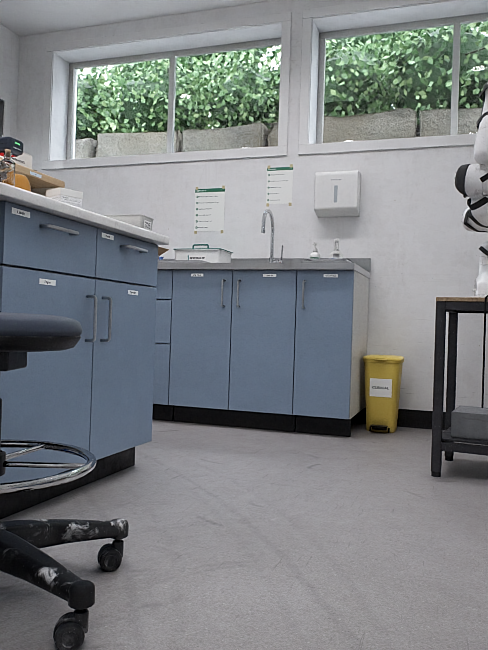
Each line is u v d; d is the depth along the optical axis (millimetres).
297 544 1640
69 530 1349
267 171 4001
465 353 3598
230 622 1197
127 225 2157
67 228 1898
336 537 1705
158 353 3582
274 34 4151
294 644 1122
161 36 4251
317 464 2608
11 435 1687
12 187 1604
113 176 4365
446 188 3648
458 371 3608
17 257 1689
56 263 1852
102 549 1430
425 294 3675
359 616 1240
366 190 3798
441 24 3859
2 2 4149
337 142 3860
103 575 1399
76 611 1087
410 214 3711
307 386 3298
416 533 1761
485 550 1641
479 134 2222
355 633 1170
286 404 3333
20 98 4631
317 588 1367
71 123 4707
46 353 1819
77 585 1083
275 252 3976
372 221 3782
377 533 1749
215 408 3463
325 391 3266
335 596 1329
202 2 4063
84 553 1527
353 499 2090
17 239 1687
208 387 3479
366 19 3909
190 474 2362
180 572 1430
